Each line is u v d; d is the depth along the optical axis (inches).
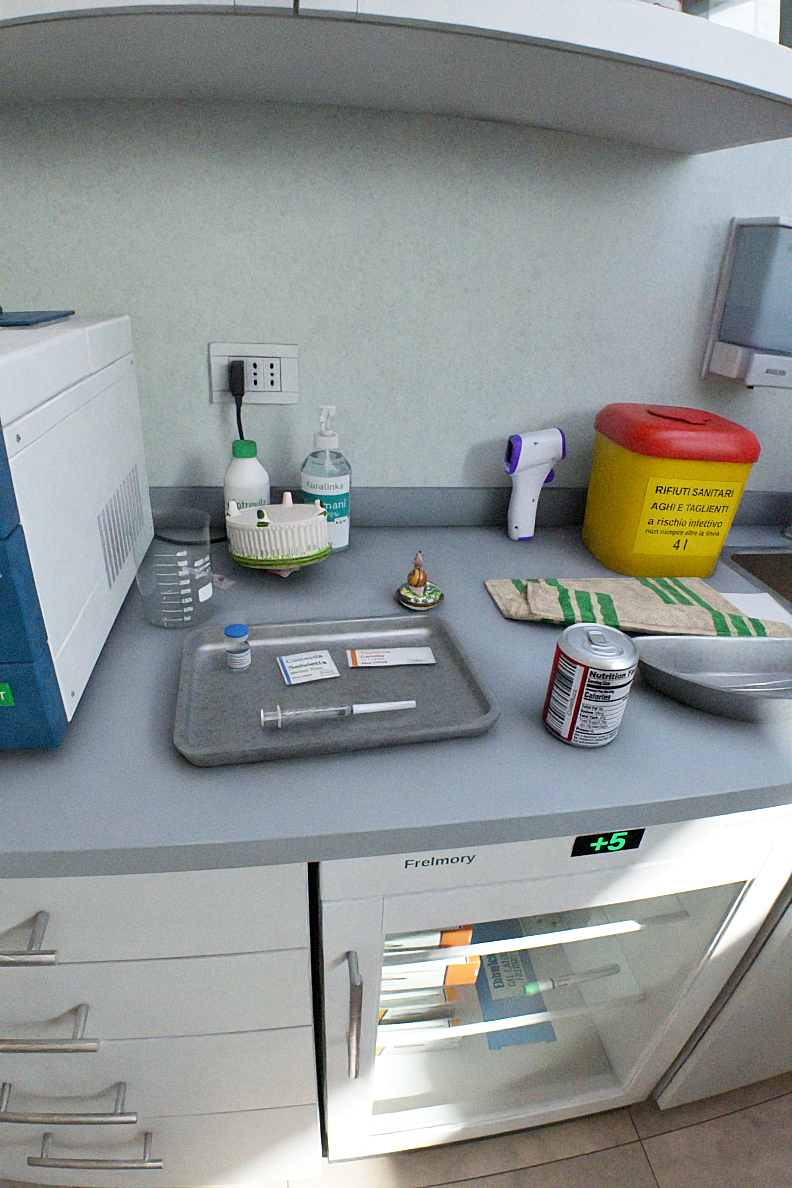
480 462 37.84
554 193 31.33
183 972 20.58
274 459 35.70
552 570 33.70
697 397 38.10
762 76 19.08
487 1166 36.38
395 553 34.52
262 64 21.79
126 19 16.58
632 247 33.23
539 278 33.33
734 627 27.49
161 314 31.13
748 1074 36.25
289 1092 26.21
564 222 32.11
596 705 20.01
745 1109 39.14
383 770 19.54
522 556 35.16
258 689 22.70
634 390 37.24
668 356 36.55
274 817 17.61
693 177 31.83
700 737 21.79
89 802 17.55
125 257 29.56
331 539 33.42
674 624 27.48
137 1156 28.12
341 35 18.62
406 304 32.92
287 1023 23.16
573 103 24.62
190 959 20.30
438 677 24.02
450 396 35.65
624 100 23.28
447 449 37.11
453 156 29.80
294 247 30.71
